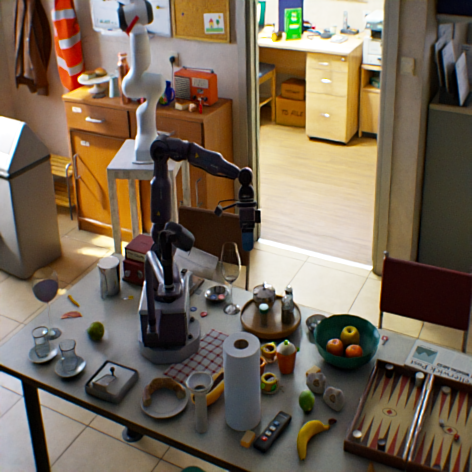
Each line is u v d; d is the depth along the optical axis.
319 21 6.826
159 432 2.123
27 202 4.398
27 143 4.315
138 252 2.808
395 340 2.480
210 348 2.475
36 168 4.417
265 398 2.242
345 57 6.044
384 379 2.286
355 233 4.923
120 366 2.370
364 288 4.308
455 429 2.075
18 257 4.448
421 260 4.458
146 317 2.352
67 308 2.722
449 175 4.182
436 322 2.775
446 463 1.961
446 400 2.187
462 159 4.110
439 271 2.728
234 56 4.444
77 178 4.901
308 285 4.360
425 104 4.073
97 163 4.797
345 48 6.100
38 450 2.625
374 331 2.419
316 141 6.481
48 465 2.677
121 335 2.559
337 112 6.252
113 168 3.803
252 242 2.198
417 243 4.461
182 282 2.432
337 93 6.192
